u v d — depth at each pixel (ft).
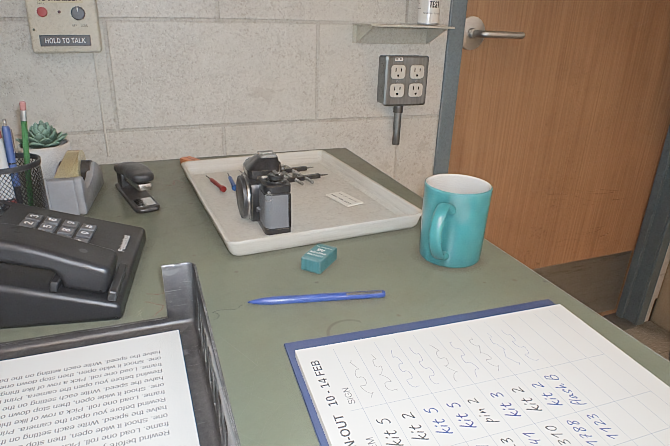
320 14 3.262
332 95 3.503
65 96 2.912
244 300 1.676
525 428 1.131
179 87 3.124
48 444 1.028
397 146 3.843
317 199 2.587
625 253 5.749
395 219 2.196
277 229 2.136
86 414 1.113
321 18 3.275
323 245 1.962
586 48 4.441
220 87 3.213
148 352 1.329
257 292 1.726
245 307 1.636
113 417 1.108
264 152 2.251
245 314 1.597
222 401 0.979
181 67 3.084
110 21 2.850
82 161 2.529
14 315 1.451
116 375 1.239
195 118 3.231
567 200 5.076
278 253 2.013
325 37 3.332
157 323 1.490
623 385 1.272
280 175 2.075
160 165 3.115
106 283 1.515
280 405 1.227
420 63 3.490
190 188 2.723
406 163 3.929
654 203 5.460
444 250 1.900
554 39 4.282
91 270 1.483
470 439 1.099
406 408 1.185
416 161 3.955
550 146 4.721
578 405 1.203
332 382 1.264
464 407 1.192
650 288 5.733
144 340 1.378
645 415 1.172
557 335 1.477
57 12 2.636
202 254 1.984
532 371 1.321
